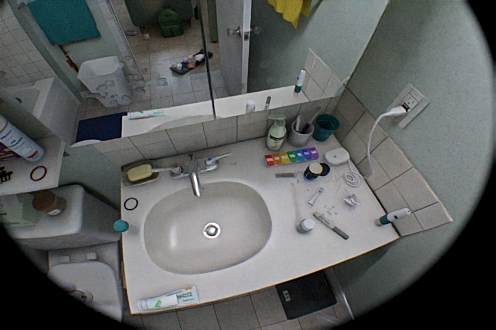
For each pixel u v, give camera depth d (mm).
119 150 690
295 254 581
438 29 390
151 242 645
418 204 521
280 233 620
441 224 451
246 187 738
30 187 461
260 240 694
